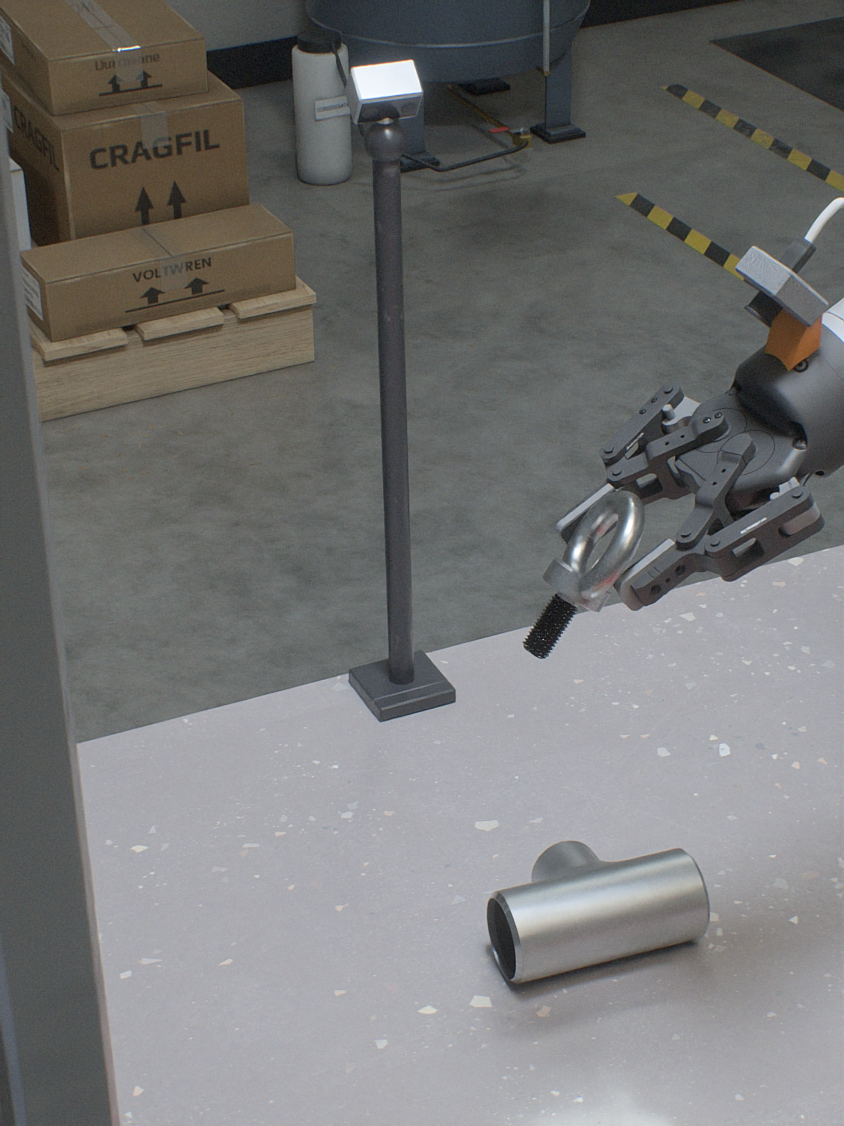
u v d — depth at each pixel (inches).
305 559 142.85
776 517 46.78
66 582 141.10
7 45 168.62
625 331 169.79
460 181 195.56
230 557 143.25
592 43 225.54
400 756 65.25
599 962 56.92
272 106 212.20
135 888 60.47
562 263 180.53
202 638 135.39
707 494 47.73
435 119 208.43
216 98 162.62
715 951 57.87
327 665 132.67
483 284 177.45
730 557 47.12
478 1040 55.30
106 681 131.73
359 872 60.85
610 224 186.97
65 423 159.10
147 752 65.67
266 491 150.32
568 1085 53.94
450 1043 55.23
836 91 211.77
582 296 175.19
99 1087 13.41
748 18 231.12
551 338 169.03
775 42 223.88
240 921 59.24
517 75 218.05
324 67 190.11
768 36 225.45
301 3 215.51
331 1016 56.12
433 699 67.07
